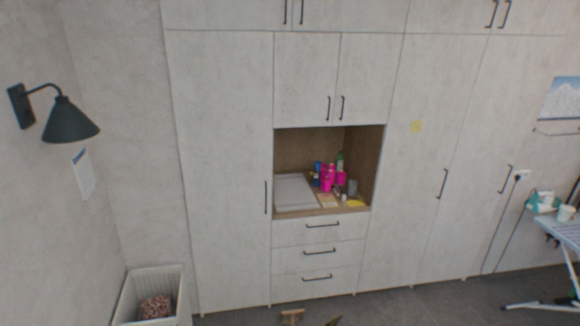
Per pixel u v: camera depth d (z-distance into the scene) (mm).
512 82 1950
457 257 2607
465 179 2238
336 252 2328
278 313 2454
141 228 1958
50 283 1196
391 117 1906
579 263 2992
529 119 2103
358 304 2548
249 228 2084
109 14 1428
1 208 962
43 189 1186
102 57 1499
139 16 1452
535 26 1811
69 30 1427
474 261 2704
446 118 1980
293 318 2255
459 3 1673
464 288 2724
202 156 1796
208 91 1640
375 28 1651
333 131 2551
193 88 1619
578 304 2572
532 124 2153
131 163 1759
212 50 1555
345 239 2286
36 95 1178
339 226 2220
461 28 1736
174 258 2108
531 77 1959
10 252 989
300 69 1676
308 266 2340
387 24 1653
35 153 1150
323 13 1572
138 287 2107
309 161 2635
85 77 1524
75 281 1386
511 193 2380
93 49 1478
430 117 1956
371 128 2098
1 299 939
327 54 1666
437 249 2517
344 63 1705
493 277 2841
